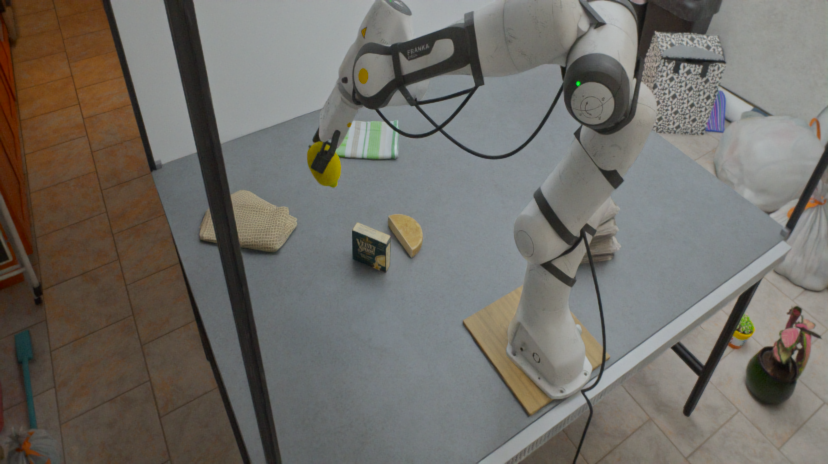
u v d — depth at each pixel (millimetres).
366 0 1973
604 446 2138
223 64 1799
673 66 3274
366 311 1471
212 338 1401
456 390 1323
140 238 2796
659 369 2371
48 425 2132
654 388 2310
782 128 2917
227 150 1906
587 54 877
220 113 1875
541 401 1299
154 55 1669
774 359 2243
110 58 3934
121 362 2323
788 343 2033
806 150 2851
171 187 1773
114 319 2466
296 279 1536
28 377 2213
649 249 1647
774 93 3424
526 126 2045
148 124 1759
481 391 1323
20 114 3461
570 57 921
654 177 1868
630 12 944
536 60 940
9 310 2481
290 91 1981
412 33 1109
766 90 3460
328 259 1589
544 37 905
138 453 2070
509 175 1857
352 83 1162
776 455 2130
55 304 2511
